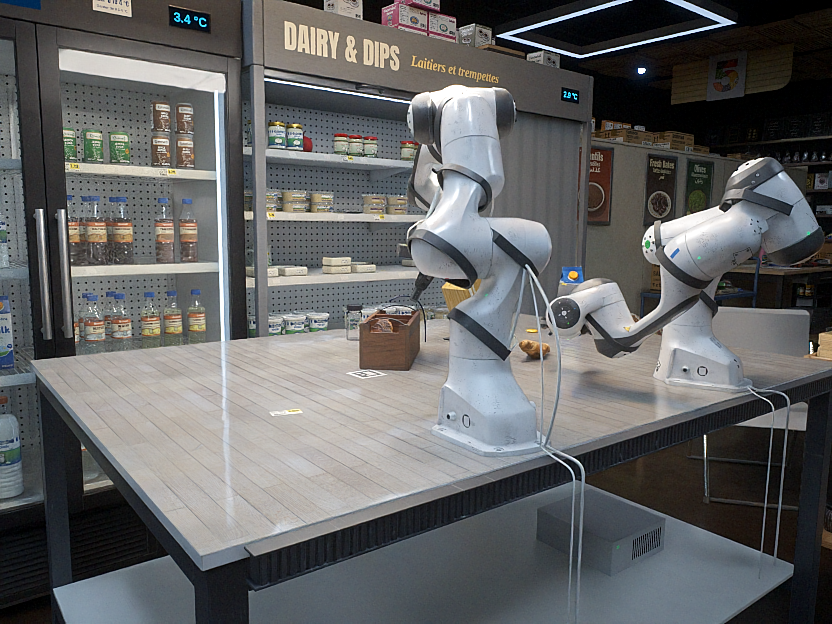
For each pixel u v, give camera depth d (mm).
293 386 1523
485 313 1145
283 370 1686
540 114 3237
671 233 1530
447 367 1744
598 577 1901
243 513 857
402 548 2057
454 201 1148
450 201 1153
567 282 2244
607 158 4812
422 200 1696
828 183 9941
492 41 4537
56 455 1779
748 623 2087
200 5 2173
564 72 3240
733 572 1938
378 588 1830
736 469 3414
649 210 5232
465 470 1016
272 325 2656
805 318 3156
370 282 3439
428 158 1558
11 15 1849
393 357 1695
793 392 1593
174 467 1014
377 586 1840
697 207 5694
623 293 5143
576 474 1105
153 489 930
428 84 2716
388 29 2563
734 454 3639
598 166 4755
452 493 936
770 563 1992
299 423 1243
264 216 2322
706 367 1557
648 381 1613
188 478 971
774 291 6880
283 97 2825
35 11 1884
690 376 1577
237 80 2280
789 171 6788
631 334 1425
